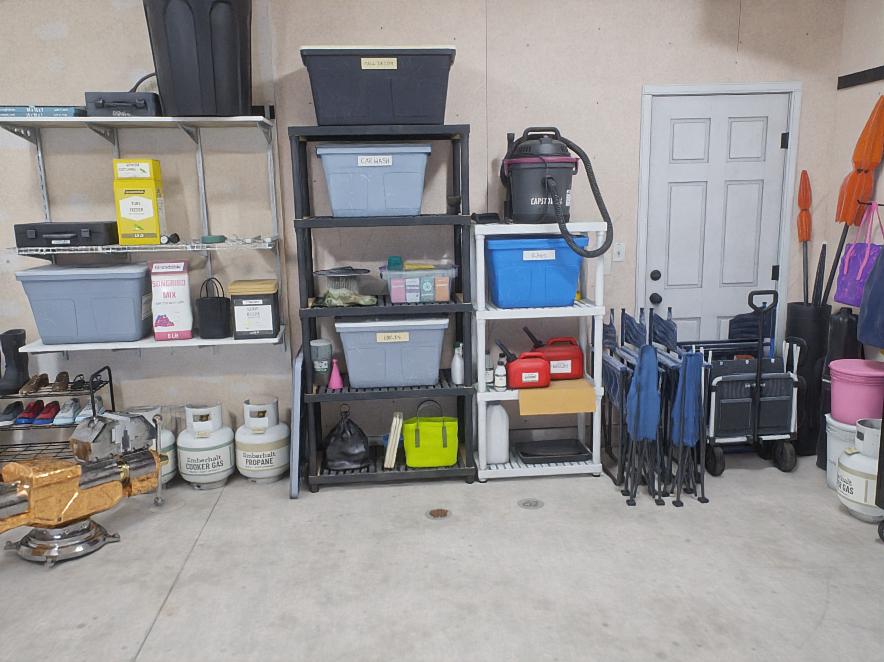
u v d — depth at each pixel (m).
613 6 4.199
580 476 4.198
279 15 4.052
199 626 2.834
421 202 3.893
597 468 4.167
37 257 3.930
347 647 2.678
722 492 3.950
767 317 4.405
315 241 4.290
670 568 3.180
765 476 4.157
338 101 3.694
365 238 4.312
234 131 4.093
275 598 3.010
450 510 3.788
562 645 2.663
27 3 3.893
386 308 3.894
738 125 4.391
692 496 3.905
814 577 3.098
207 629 2.813
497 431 4.163
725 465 4.326
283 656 2.637
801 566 3.186
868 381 3.738
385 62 3.653
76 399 4.149
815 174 4.480
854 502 3.570
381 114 3.731
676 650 2.627
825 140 4.448
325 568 3.236
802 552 3.305
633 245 4.461
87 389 3.959
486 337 4.485
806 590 3.001
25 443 4.307
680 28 4.254
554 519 3.662
